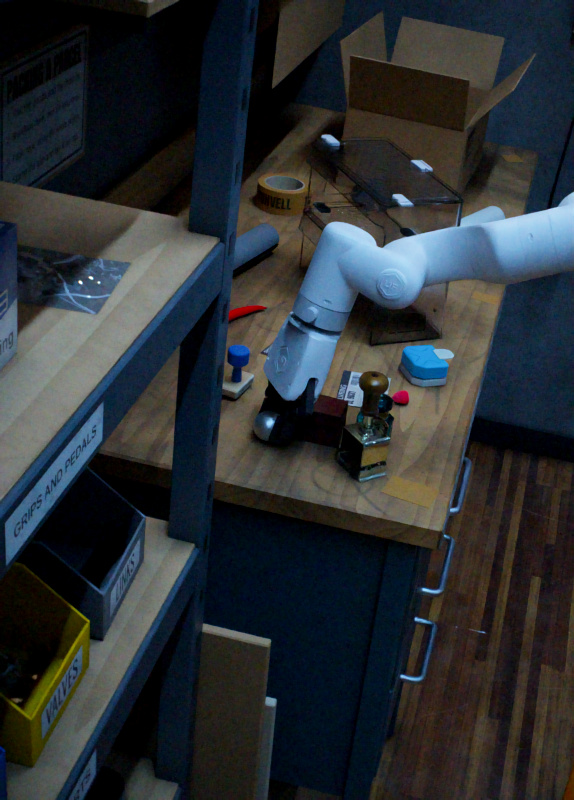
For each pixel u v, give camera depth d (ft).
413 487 5.467
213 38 3.647
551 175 10.318
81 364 3.123
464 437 5.923
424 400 6.163
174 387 5.889
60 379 3.044
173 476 4.427
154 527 4.600
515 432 11.503
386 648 5.669
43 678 3.811
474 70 9.326
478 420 11.506
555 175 10.312
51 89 5.900
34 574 3.753
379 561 5.481
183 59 7.873
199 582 4.672
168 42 7.504
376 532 5.288
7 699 3.394
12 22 5.347
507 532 10.399
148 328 3.374
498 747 8.191
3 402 2.911
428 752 8.053
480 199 8.825
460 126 8.257
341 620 5.676
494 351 11.174
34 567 3.902
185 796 5.296
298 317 5.424
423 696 8.511
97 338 3.254
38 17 5.598
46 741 3.596
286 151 9.074
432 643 6.791
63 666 3.625
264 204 7.978
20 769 3.496
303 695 5.937
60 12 4.562
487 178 9.250
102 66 6.525
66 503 4.327
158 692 5.183
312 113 9.980
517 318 10.984
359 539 5.442
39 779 3.477
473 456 11.372
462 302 7.246
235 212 3.999
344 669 5.815
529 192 9.187
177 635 4.786
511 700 8.612
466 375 6.463
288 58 7.616
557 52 9.828
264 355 6.306
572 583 9.916
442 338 6.794
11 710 3.405
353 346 6.546
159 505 5.534
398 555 5.408
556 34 9.762
